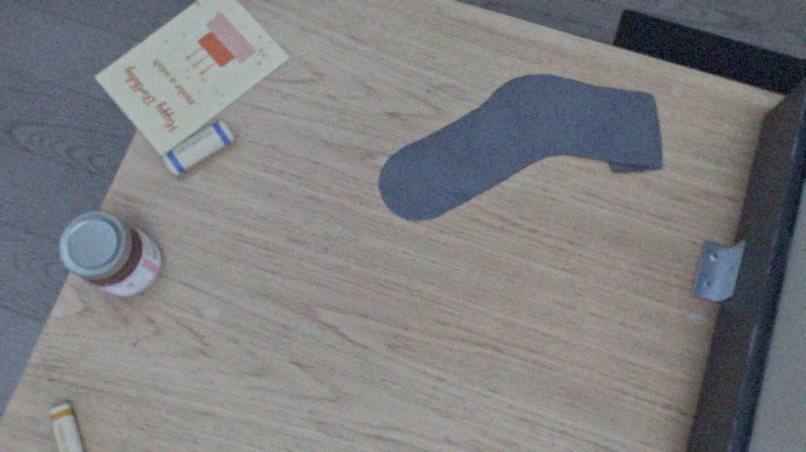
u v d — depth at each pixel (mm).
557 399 731
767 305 648
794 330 597
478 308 756
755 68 1818
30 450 725
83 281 770
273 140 809
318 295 762
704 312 752
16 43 1878
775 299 650
